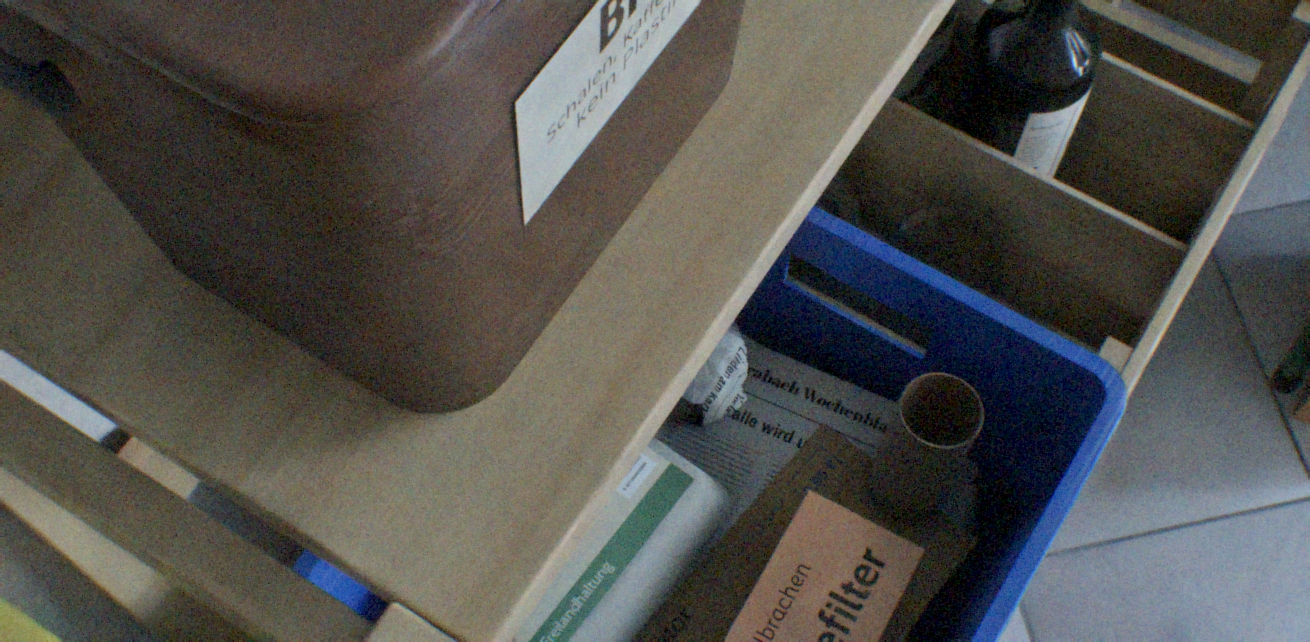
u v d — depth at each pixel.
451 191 0.350
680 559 0.816
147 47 0.281
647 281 0.496
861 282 0.834
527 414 0.476
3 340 0.489
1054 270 0.978
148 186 0.414
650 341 0.487
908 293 0.816
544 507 0.463
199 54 0.279
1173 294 0.862
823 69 0.532
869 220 1.057
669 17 0.421
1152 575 1.397
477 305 0.412
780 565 0.781
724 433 0.899
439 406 0.465
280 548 1.002
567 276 0.475
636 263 0.499
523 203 0.396
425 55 0.280
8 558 0.724
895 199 1.017
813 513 0.793
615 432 0.473
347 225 0.345
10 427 0.496
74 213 0.509
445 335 0.415
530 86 0.355
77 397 0.492
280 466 0.469
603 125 0.424
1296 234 1.551
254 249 0.405
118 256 0.502
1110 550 1.408
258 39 0.280
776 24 0.540
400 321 0.400
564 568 0.789
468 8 0.284
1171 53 1.055
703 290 0.494
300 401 0.479
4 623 0.656
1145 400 1.473
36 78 0.324
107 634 0.851
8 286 0.497
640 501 0.805
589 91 0.394
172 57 0.280
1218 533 1.414
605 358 0.484
